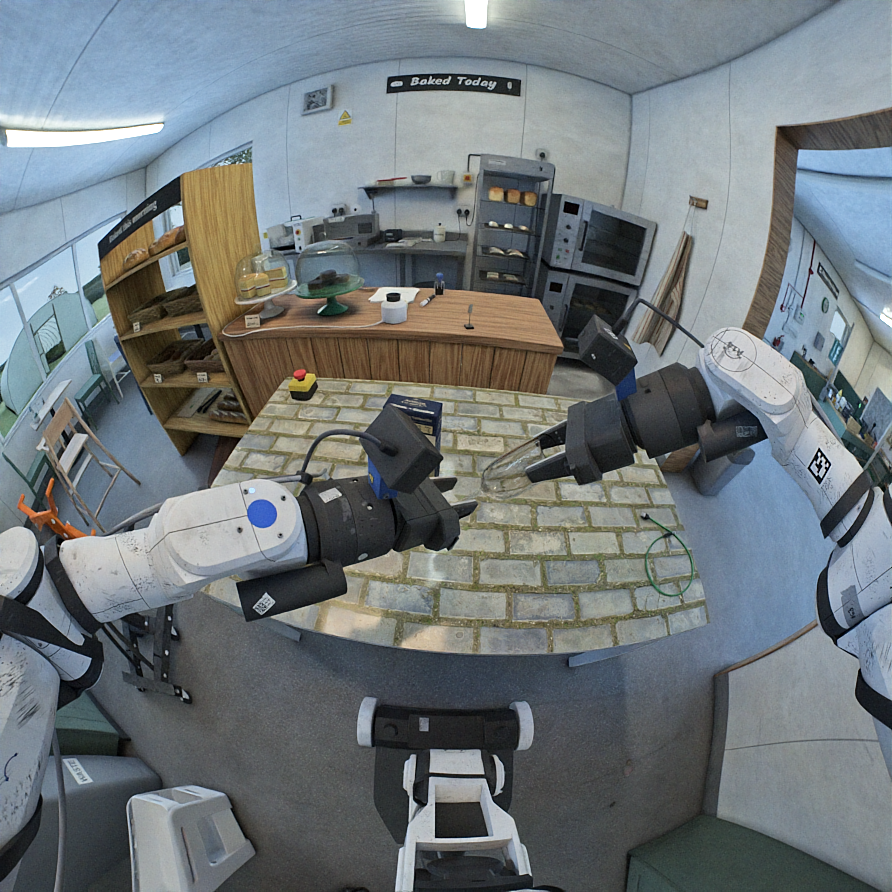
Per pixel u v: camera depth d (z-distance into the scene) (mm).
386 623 457
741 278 904
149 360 1241
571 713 818
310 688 862
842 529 68
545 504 648
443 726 690
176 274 2725
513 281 2328
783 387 138
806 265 1359
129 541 133
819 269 1195
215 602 1037
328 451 733
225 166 666
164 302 941
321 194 2225
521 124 1657
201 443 1742
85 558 91
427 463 246
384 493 275
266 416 818
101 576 98
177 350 1399
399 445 245
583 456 284
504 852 112
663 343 1720
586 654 853
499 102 1509
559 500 656
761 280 758
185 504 161
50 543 61
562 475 328
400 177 2050
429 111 1631
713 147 620
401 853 100
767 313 856
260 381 1158
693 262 1285
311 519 239
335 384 940
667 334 1668
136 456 1590
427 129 1774
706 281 1204
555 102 1407
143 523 1230
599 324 248
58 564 60
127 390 2234
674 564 527
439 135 1817
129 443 1676
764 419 158
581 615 469
